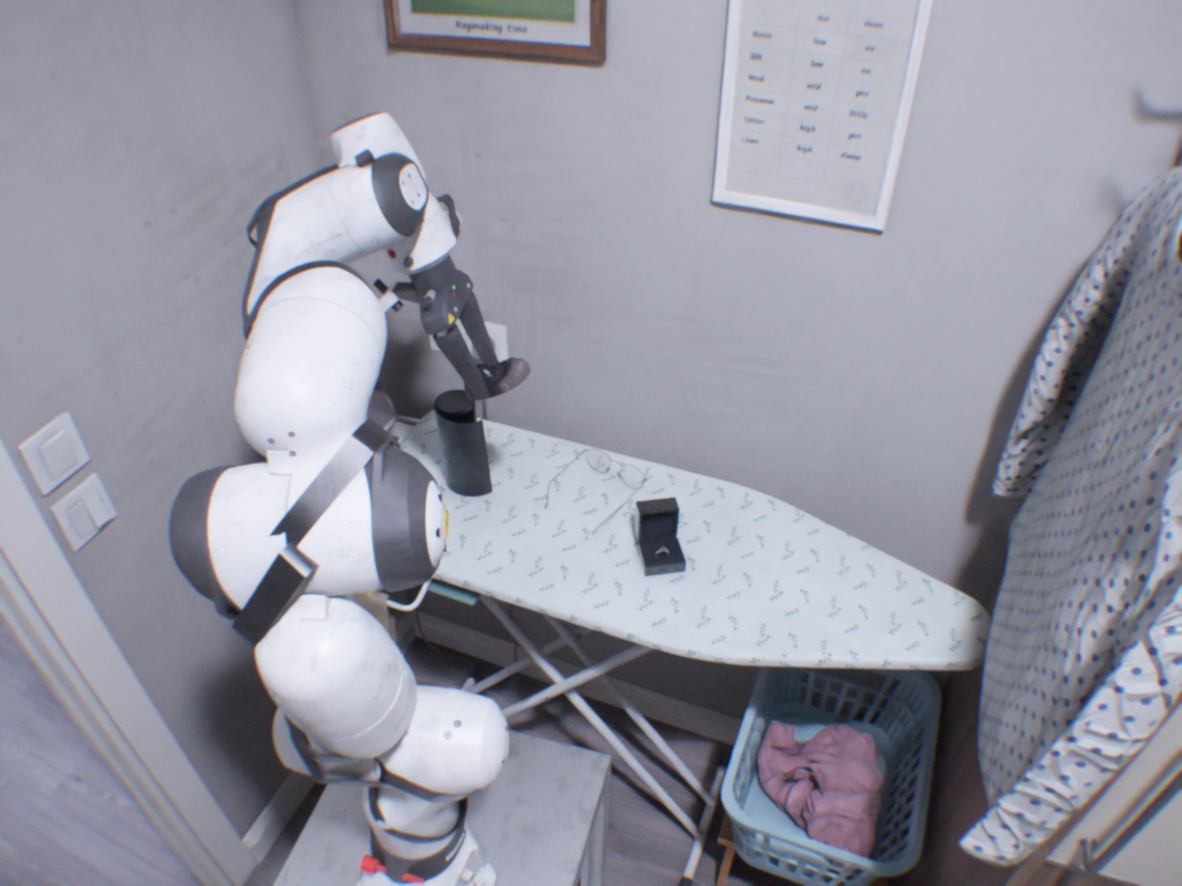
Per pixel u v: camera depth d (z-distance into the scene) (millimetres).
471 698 846
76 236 998
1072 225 1010
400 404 1719
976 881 1001
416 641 2230
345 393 606
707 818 1809
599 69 1132
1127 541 628
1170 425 606
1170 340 650
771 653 1140
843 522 1455
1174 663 552
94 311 1055
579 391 1509
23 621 1078
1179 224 679
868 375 1262
